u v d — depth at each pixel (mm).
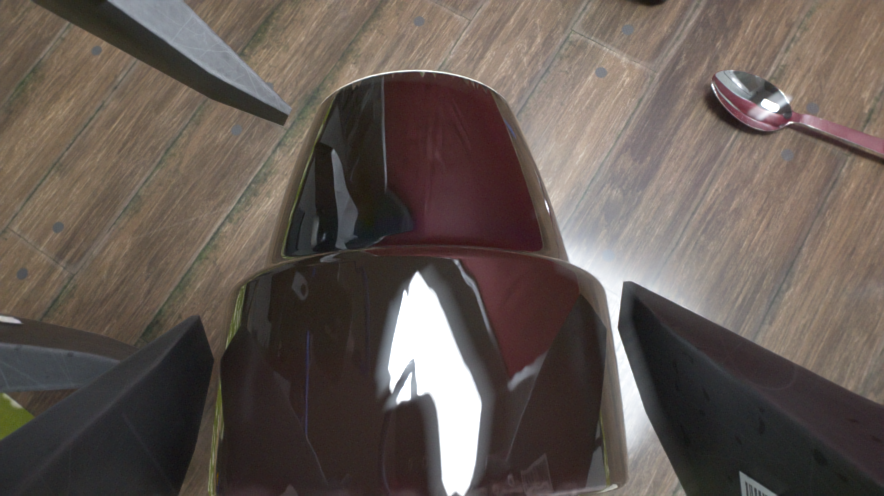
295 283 85
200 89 112
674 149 406
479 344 78
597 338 92
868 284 375
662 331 80
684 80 417
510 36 435
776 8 425
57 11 113
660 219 395
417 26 443
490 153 102
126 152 435
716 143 404
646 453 361
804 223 387
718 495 73
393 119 102
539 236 99
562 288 88
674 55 422
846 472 52
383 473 72
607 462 85
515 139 111
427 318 78
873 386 361
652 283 385
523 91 424
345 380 77
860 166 394
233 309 95
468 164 98
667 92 416
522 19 438
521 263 85
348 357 78
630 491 357
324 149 105
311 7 453
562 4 438
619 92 418
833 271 379
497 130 108
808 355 368
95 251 418
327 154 104
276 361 82
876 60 410
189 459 86
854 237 383
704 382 72
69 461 62
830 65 412
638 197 399
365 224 91
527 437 76
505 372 78
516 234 95
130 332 403
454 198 93
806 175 395
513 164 105
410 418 74
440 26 441
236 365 88
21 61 460
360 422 74
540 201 106
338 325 79
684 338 75
